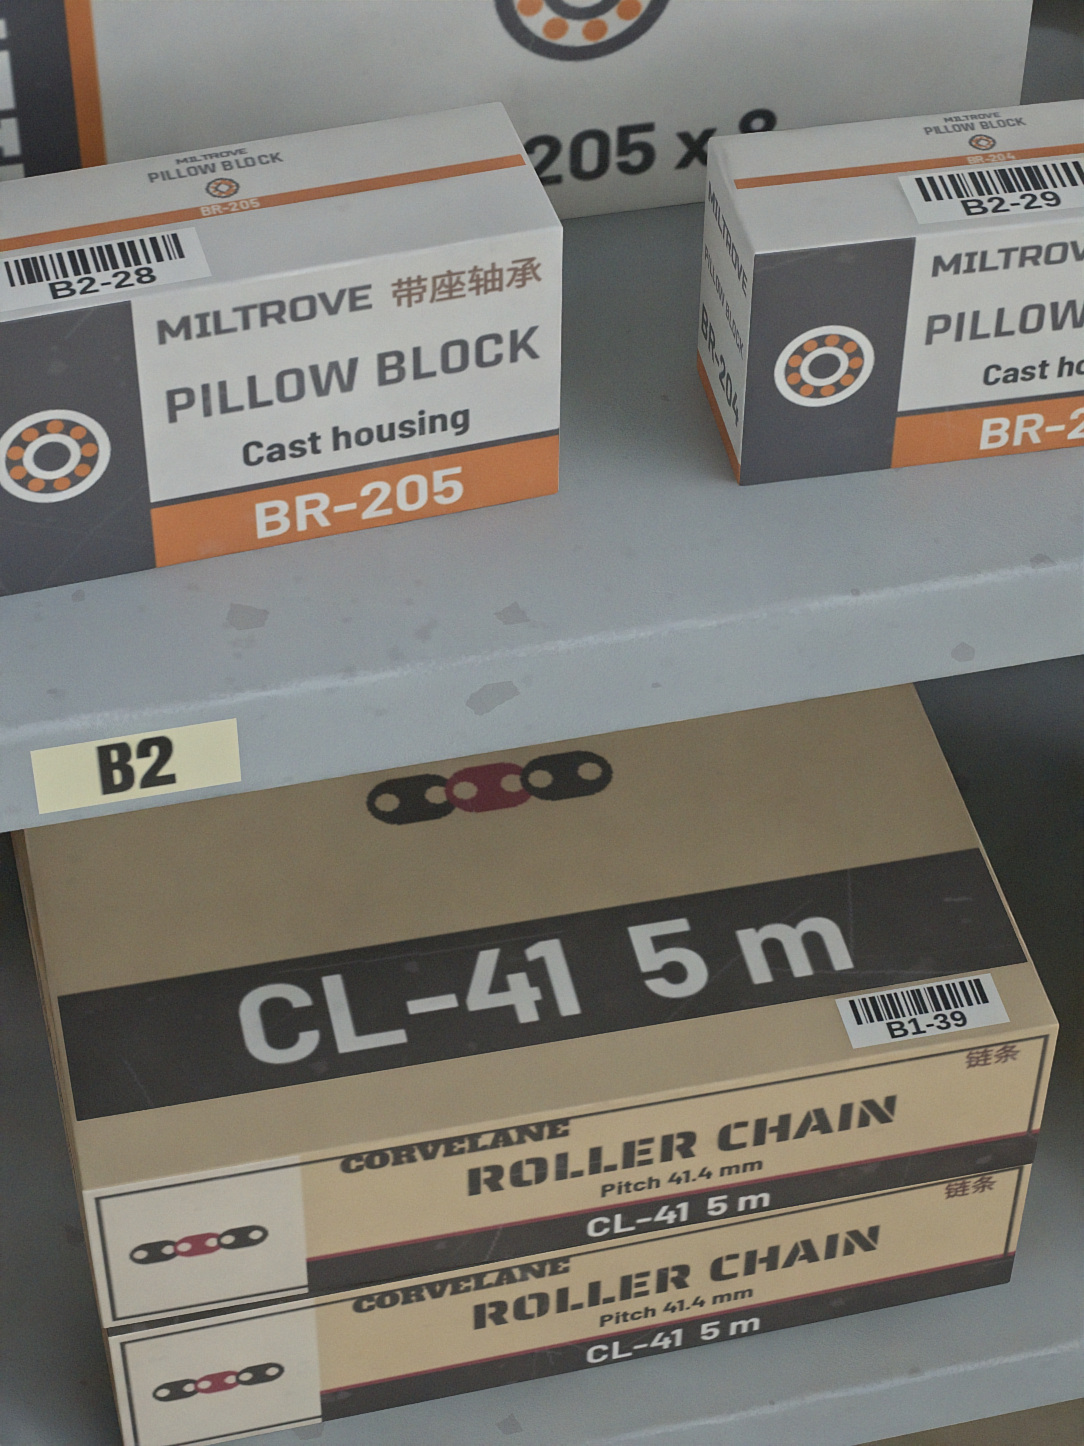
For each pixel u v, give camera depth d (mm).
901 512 849
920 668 850
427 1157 992
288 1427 1072
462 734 827
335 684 806
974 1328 1104
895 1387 1090
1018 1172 1071
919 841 1068
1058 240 817
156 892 1050
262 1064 1001
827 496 853
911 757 1095
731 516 848
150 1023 1012
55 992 1021
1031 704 1312
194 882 1053
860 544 840
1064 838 1261
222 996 1020
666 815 1076
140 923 1041
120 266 780
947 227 810
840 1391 1086
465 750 832
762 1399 1083
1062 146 834
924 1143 1043
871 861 1062
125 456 804
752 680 838
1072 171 827
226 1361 1039
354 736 819
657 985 1025
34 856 1061
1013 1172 1070
